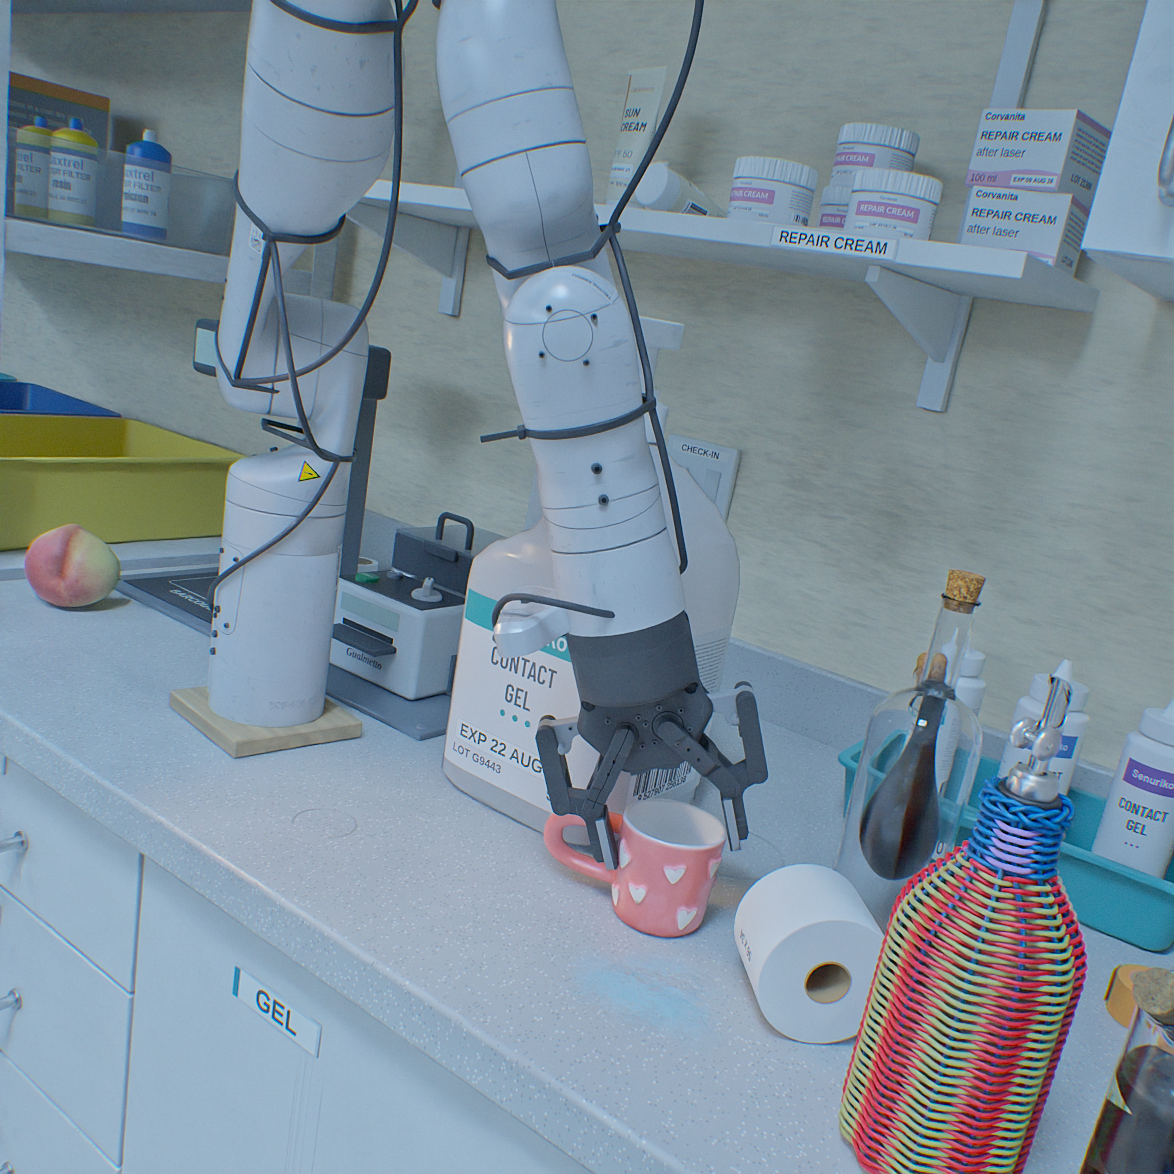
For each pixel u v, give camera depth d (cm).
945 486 102.8
